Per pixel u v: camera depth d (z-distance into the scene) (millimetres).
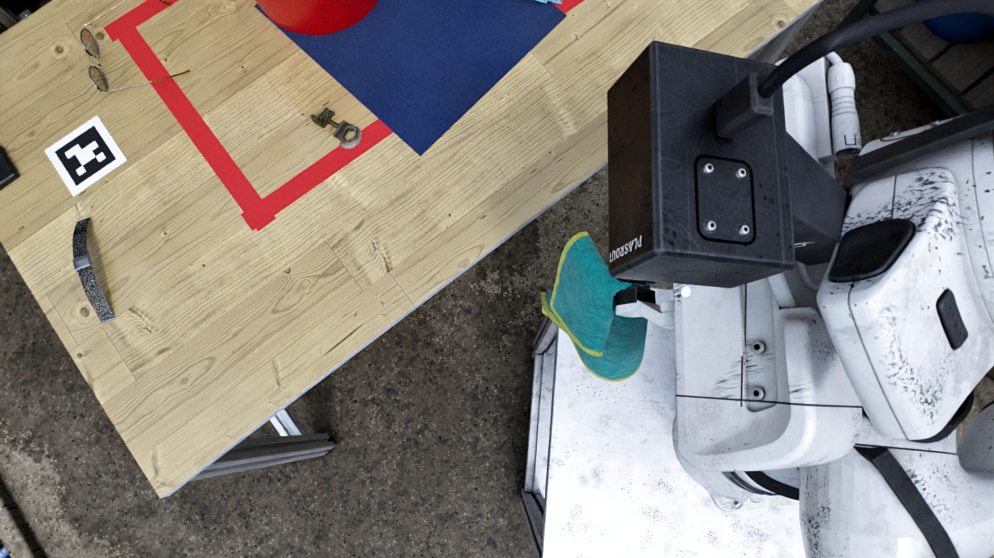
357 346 816
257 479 1525
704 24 906
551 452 822
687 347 313
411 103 883
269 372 810
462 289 1616
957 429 1526
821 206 213
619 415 831
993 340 221
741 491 722
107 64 906
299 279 835
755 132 185
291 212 855
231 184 864
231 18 919
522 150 869
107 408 803
